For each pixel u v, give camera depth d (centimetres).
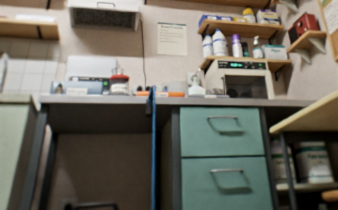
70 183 187.1
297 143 190.3
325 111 133.6
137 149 204.7
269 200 152.4
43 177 185.3
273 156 174.8
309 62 223.6
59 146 194.7
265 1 276.7
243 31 258.0
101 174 193.1
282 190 163.6
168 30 251.7
